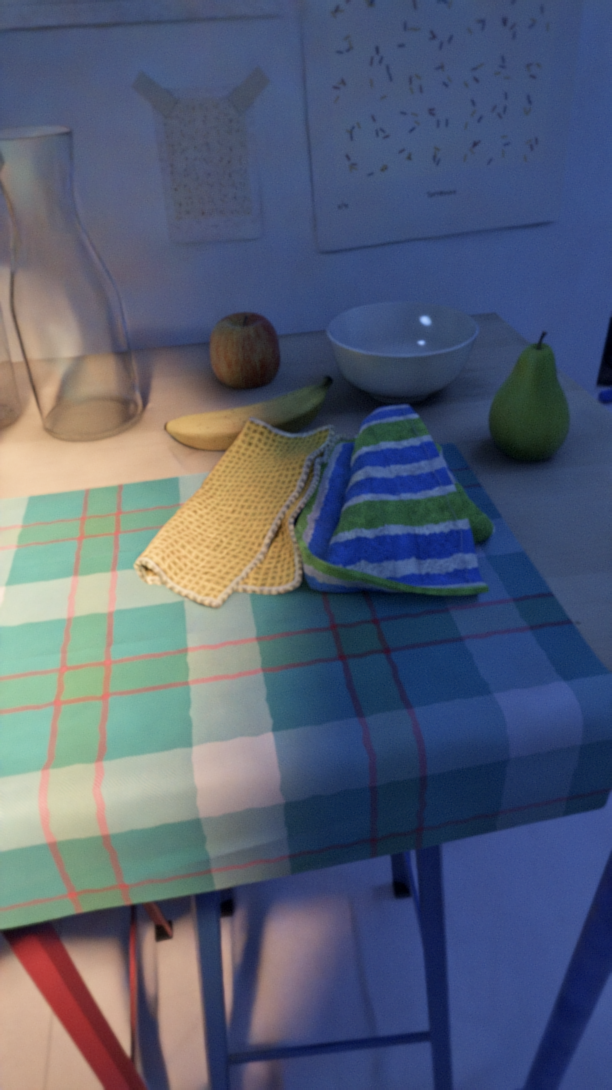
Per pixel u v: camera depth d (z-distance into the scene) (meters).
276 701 0.420
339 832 0.412
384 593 0.493
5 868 0.380
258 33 0.725
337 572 0.476
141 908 1.342
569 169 0.853
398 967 1.243
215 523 0.556
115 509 0.590
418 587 0.471
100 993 1.229
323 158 0.799
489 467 0.621
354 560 0.491
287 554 0.517
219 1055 0.918
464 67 0.772
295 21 0.725
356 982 1.227
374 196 0.831
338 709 0.413
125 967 1.261
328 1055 1.144
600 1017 1.171
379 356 0.658
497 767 0.406
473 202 0.853
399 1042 0.957
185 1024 1.187
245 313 0.765
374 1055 1.141
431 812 0.418
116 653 0.457
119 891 0.409
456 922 1.299
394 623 0.469
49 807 0.370
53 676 0.443
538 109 0.808
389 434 0.571
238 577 0.504
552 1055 0.877
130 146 0.762
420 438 0.565
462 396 0.733
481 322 0.897
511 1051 1.138
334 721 0.404
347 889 1.355
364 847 0.425
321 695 0.423
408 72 0.766
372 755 0.389
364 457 0.554
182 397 0.758
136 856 0.392
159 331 0.880
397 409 0.604
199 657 0.451
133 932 1.073
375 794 0.398
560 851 1.399
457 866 1.383
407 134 0.800
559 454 0.634
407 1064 1.130
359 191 0.825
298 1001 1.207
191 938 1.296
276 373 0.772
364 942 1.278
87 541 0.556
